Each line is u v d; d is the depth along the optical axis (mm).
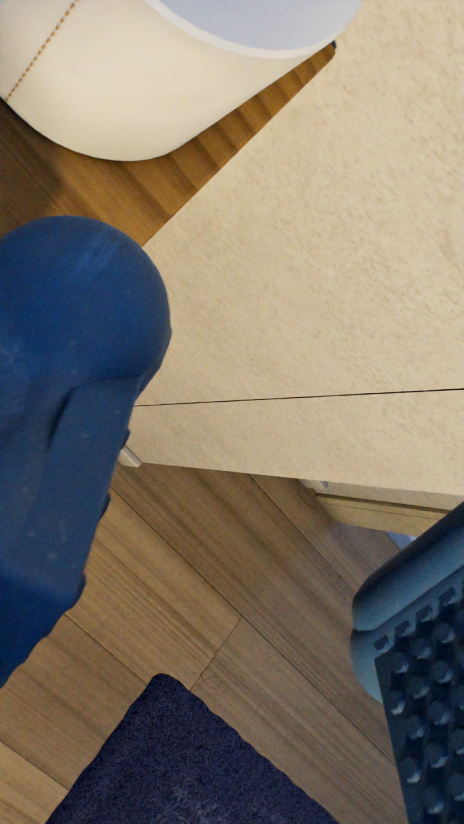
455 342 457
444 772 83
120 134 253
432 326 459
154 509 1194
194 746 1226
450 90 328
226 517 1269
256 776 1292
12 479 50
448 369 482
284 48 204
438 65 323
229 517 1272
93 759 1133
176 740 1206
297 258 492
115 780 1149
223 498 1266
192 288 612
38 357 61
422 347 481
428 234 402
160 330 66
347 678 1416
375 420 590
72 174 272
